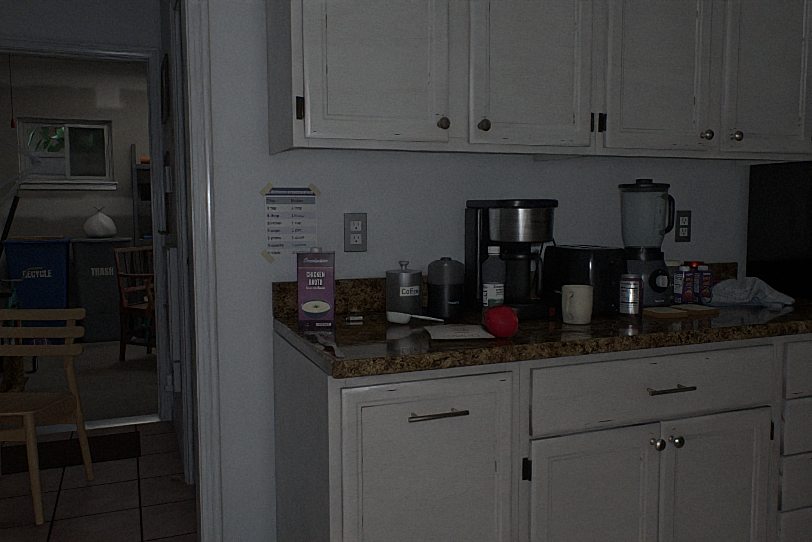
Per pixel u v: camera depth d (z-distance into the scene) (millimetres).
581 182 2371
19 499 2993
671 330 1776
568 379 1677
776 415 1970
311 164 2022
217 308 1955
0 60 6430
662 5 2051
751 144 2209
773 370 1952
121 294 5515
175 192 3331
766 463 1943
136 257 6551
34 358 5264
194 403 2050
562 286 1893
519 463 1666
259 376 2014
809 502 2019
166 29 3492
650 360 1766
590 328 1807
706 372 1837
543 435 1686
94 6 3786
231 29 1912
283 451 1931
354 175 2073
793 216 2452
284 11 1727
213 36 1896
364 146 1760
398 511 1545
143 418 4103
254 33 1935
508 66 1880
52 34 3722
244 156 1950
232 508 2015
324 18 1682
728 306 2191
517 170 2275
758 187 2581
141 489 3089
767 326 1871
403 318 1861
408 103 1782
